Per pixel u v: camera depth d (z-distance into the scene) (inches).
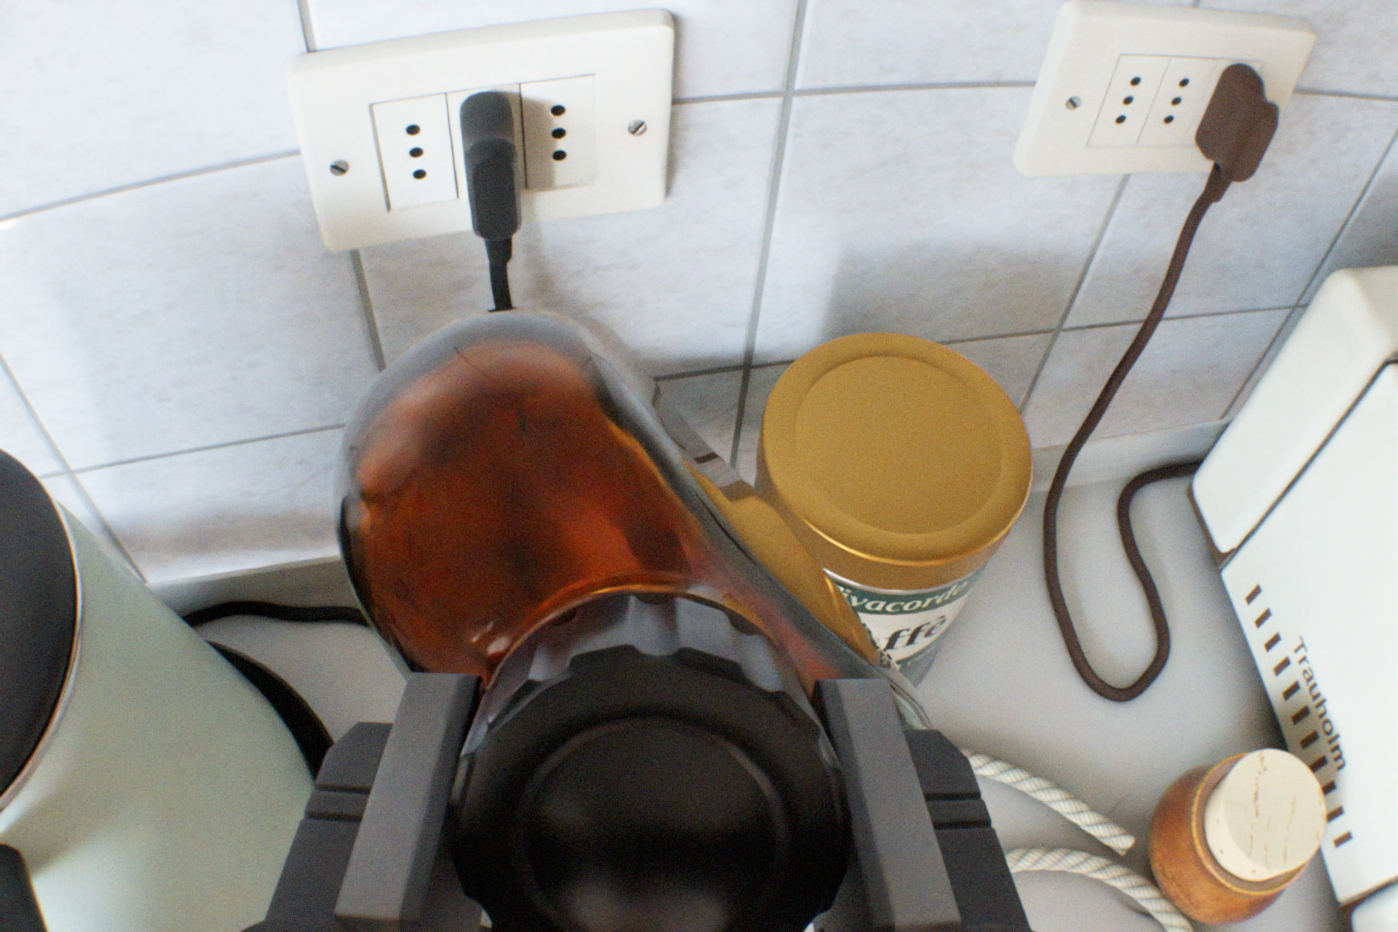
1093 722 18.63
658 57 13.07
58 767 9.22
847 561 14.22
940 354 15.68
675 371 19.16
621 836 3.33
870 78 14.48
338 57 12.13
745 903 3.46
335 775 3.90
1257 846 14.98
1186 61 14.55
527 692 3.36
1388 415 14.45
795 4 13.23
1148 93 15.03
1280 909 16.88
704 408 20.21
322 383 17.31
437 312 16.59
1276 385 17.18
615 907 3.39
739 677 3.38
